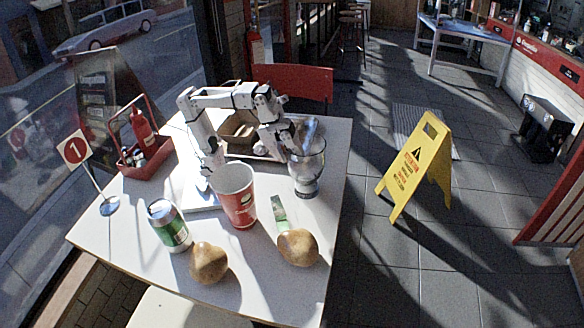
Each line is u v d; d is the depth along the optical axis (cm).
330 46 426.7
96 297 64.6
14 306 87.5
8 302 88.1
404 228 141.2
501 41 261.3
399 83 298.7
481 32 283.9
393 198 145.7
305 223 57.3
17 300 91.0
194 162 74.9
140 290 87.1
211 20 127.6
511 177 167.1
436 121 119.5
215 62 141.9
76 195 165.1
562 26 431.0
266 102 46.0
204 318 64.8
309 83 121.4
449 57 402.4
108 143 145.2
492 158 185.7
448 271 117.5
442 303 104.3
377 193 161.4
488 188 160.3
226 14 126.5
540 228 101.3
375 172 178.6
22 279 102.8
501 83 309.3
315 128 82.1
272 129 50.5
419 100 263.9
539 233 103.1
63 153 45.5
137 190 66.0
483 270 114.1
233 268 48.8
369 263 126.0
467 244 128.2
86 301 60.3
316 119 86.4
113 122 135.0
